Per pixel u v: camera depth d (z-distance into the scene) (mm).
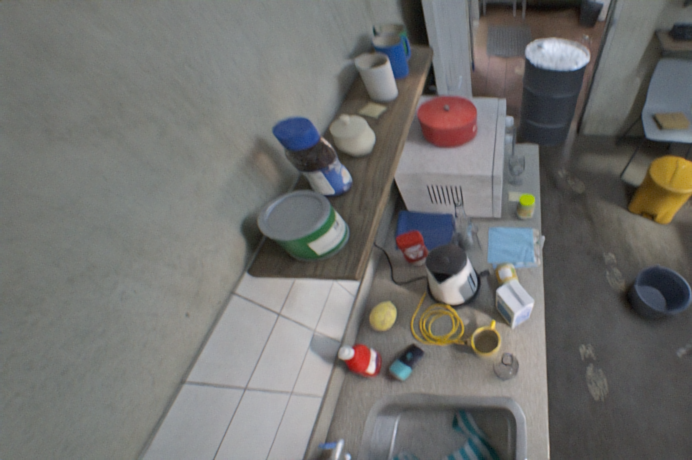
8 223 293
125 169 381
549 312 1952
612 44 2203
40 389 319
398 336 984
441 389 902
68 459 342
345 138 670
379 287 1076
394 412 966
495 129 1148
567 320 1925
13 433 302
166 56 421
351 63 908
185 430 462
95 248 357
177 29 433
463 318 1020
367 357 831
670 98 2373
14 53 292
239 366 554
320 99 767
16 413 304
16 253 299
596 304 1986
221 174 510
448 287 915
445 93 1542
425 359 947
